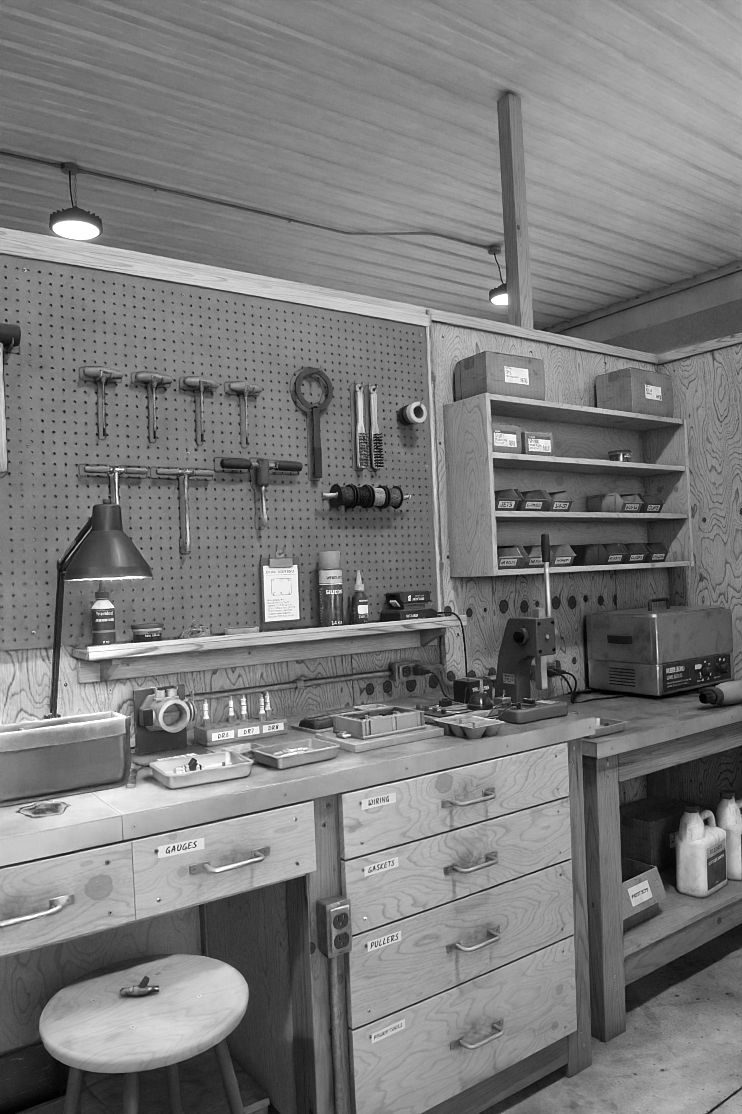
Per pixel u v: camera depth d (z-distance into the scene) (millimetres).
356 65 3739
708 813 2603
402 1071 1651
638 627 2730
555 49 3665
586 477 2998
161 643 1897
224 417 2148
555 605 2893
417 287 6775
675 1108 1831
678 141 4530
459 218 5486
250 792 1481
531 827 1892
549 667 2792
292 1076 1643
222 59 3646
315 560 2294
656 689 2676
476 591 2676
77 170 4492
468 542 2535
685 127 4376
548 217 5511
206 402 2120
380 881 1638
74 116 4028
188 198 5017
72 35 3413
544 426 2878
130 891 1344
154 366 2041
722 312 5994
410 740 1828
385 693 2447
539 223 5611
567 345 2969
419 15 3400
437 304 7291
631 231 5792
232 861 1453
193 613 2077
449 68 3790
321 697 2317
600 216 5524
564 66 3799
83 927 1296
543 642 2343
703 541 3155
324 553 2225
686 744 2358
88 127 4148
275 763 1621
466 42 3597
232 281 2169
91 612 1872
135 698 1781
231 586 2142
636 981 2426
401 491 2387
